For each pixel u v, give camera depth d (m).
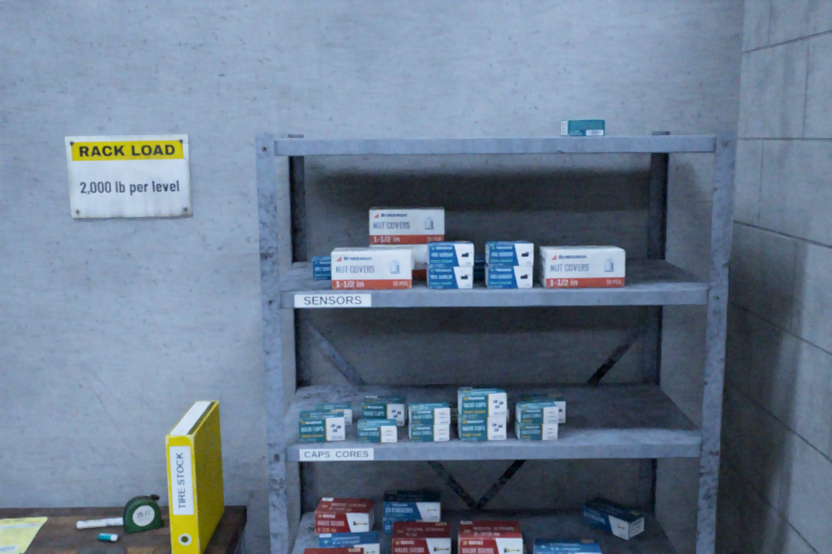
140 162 2.129
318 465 2.267
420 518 2.095
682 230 2.170
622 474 2.276
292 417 1.949
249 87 2.104
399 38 2.087
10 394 2.229
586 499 2.287
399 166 2.139
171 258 2.173
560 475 2.276
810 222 1.739
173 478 1.923
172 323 2.201
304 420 1.784
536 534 2.114
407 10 2.077
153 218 2.156
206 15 2.076
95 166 2.130
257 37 2.085
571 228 2.167
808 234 1.749
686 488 2.284
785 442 1.866
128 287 2.185
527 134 2.128
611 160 2.139
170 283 2.184
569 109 2.118
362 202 2.153
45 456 2.258
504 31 2.086
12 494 2.275
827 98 1.664
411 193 2.150
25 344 2.208
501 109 2.117
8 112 2.111
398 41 2.089
